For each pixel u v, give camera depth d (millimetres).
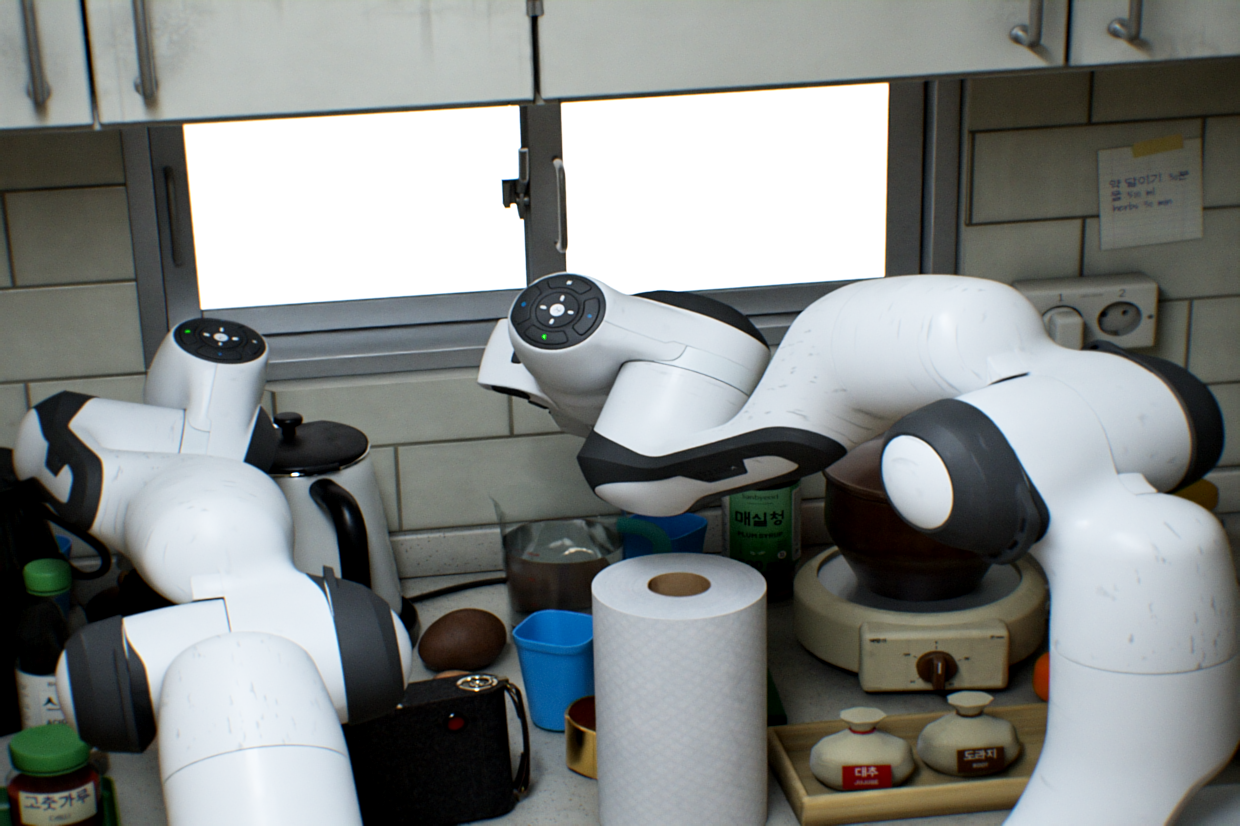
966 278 1998
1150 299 2814
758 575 2344
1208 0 2394
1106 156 2785
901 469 1907
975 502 1882
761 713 2353
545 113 2741
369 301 2836
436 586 2832
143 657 2002
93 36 2264
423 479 2818
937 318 1967
